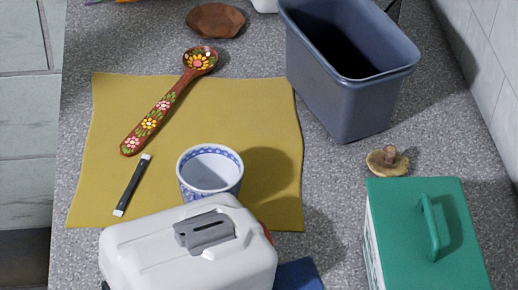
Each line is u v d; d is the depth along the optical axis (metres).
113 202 1.094
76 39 1.331
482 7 1.216
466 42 1.287
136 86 1.256
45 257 2.008
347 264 1.040
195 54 1.302
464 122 1.232
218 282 0.902
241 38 1.351
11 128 1.709
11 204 1.864
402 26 1.392
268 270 0.936
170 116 1.213
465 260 0.910
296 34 1.156
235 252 0.924
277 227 1.075
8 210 1.876
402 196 0.972
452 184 0.989
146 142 1.174
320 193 1.121
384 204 0.962
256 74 1.289
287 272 1.026
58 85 1.647
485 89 1.223
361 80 1.071
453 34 1.341
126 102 1.231
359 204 1.111
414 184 0.986
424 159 1.175
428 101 1.262
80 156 1.151
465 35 1.289
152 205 1.092
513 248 1.069
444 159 1.177
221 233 0.932
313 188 1.127
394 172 1.131
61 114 1.208
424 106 1.253
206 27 1.365
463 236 0.934
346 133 1.165
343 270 1.033
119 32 1.348
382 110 1.167
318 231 1.075
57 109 1.689
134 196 1.103
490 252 1.063
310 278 1.021
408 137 1.205
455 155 1.183
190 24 1.361
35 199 1.863
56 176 1.123
